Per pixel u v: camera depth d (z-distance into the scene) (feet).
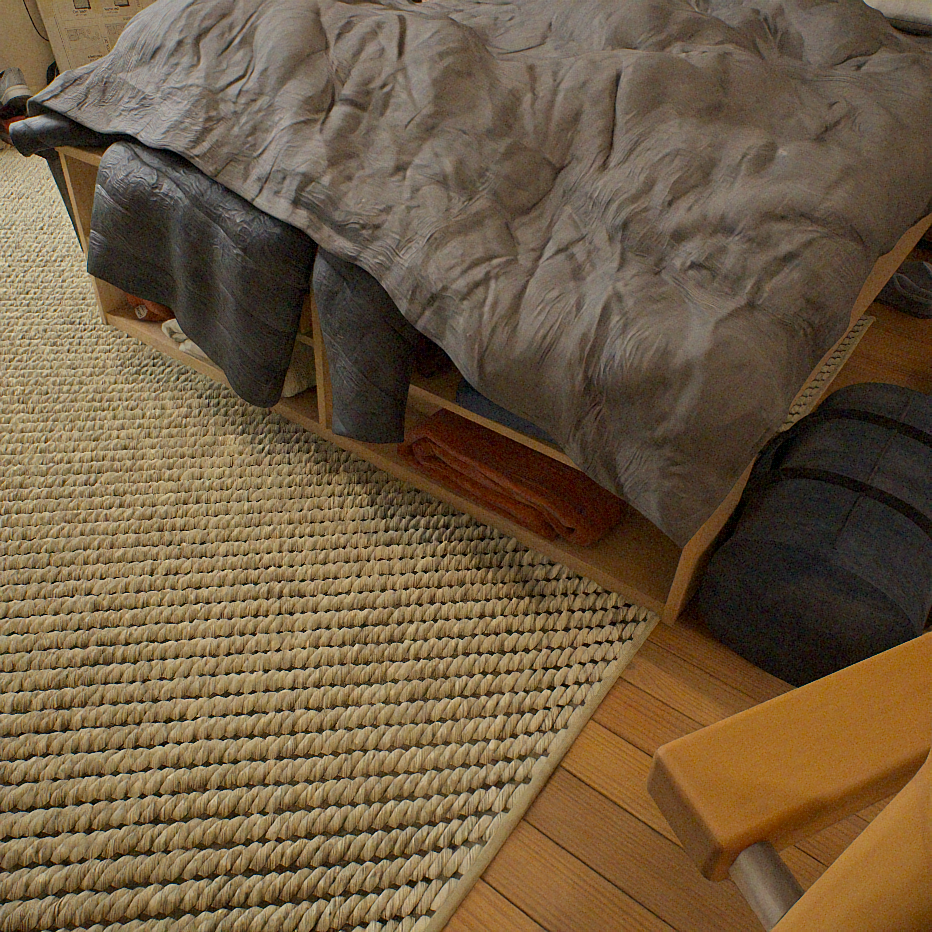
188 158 3.985
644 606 3.712
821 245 2.843
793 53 5.209
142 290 4.611
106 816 2.756
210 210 3.971
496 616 3.660
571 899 2.629
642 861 2.748
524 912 2.594
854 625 3.068
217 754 2.974
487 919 2.562
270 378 4.232
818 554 3.077
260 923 2.501
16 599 3.559
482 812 2.882
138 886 2.600
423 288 3.224
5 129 8.934
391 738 3.080
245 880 2.629
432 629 3.532
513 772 2.978
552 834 2.808
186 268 4.214
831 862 2.786
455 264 3.200
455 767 3.023
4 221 7.174
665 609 3.611
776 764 0.814
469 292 3.138
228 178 3.862
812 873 2.750
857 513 3.302
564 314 2.983
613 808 2.901
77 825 2.734
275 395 4.338
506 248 3.285
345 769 2.960
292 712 3.169
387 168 3.566
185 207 4.053
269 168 3.749
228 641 3.401
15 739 2.984
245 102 3.946
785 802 0.781
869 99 3.754
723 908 2.636
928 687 0.894
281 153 3.696
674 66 3.454
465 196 3.426
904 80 4.592
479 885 2.648
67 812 2.756
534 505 3.898
